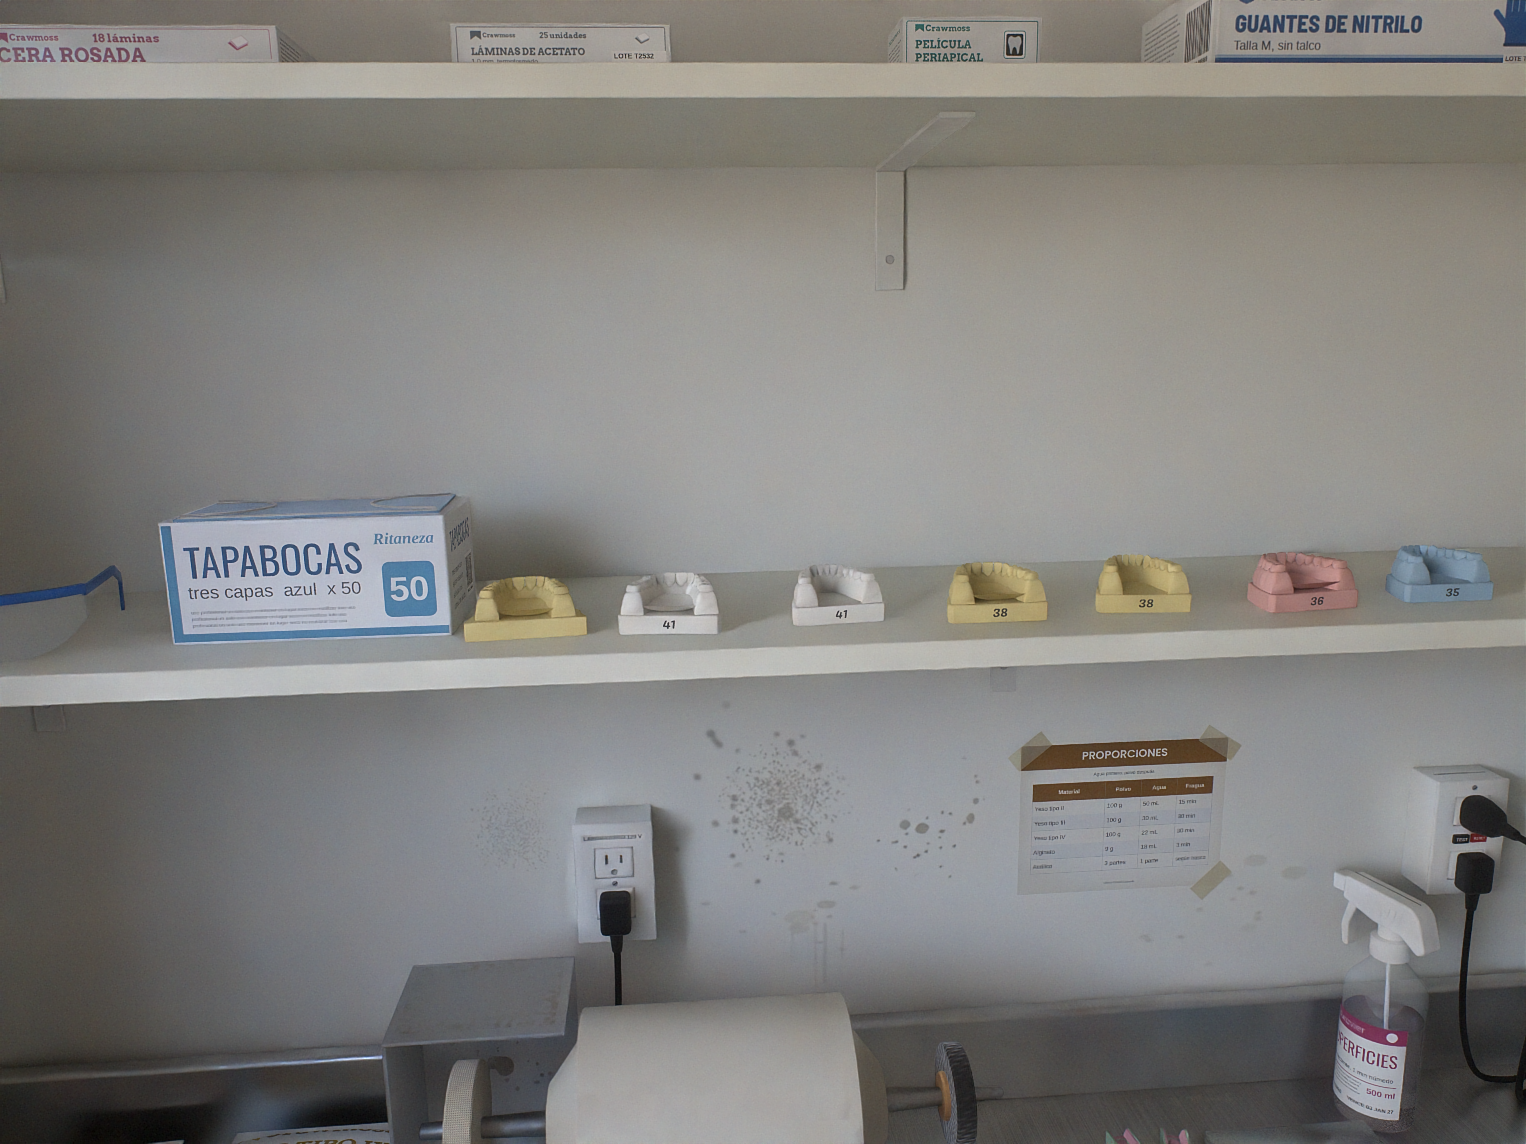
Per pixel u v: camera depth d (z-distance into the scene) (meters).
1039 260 0.990
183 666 0.740
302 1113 1.056
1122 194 0.985
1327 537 1.062
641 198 0.953
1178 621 0.810
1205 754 1.094
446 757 1.036
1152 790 1.098
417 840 1.049
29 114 0.700
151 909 1.042
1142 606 0.837
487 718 1.031
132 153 0.837
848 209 0.969
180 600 0.789
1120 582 0.837
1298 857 1.126
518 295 0.961
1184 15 0.795
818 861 1.085
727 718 1.050
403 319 0.957
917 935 1.109
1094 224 0.988
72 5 0.891
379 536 0.791
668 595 0.836
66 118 0.713
